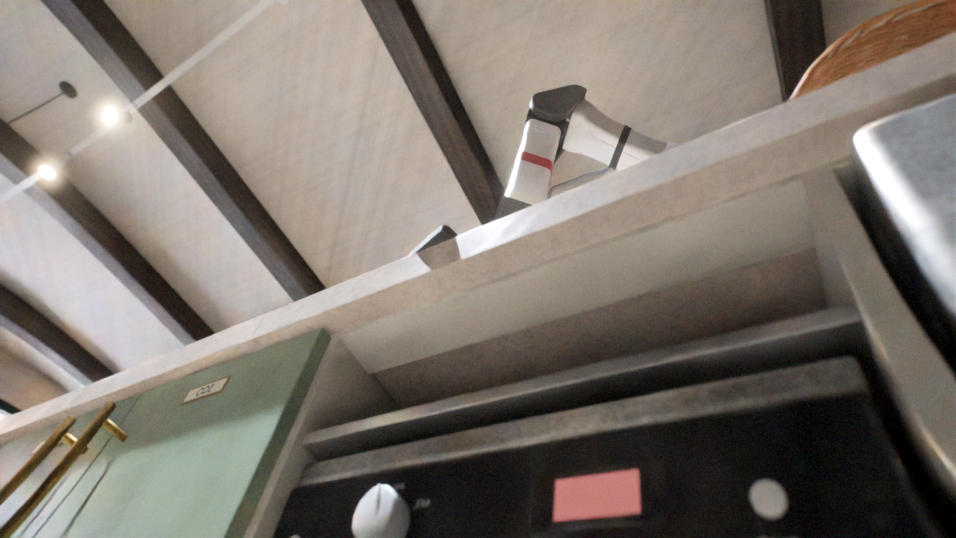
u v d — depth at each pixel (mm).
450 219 3371
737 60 2511
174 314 4283
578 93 899
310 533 449
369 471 471
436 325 576
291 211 3604
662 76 2618
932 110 342
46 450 712
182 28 2992
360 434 507
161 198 3778
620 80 2669
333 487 470
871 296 317
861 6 2313
